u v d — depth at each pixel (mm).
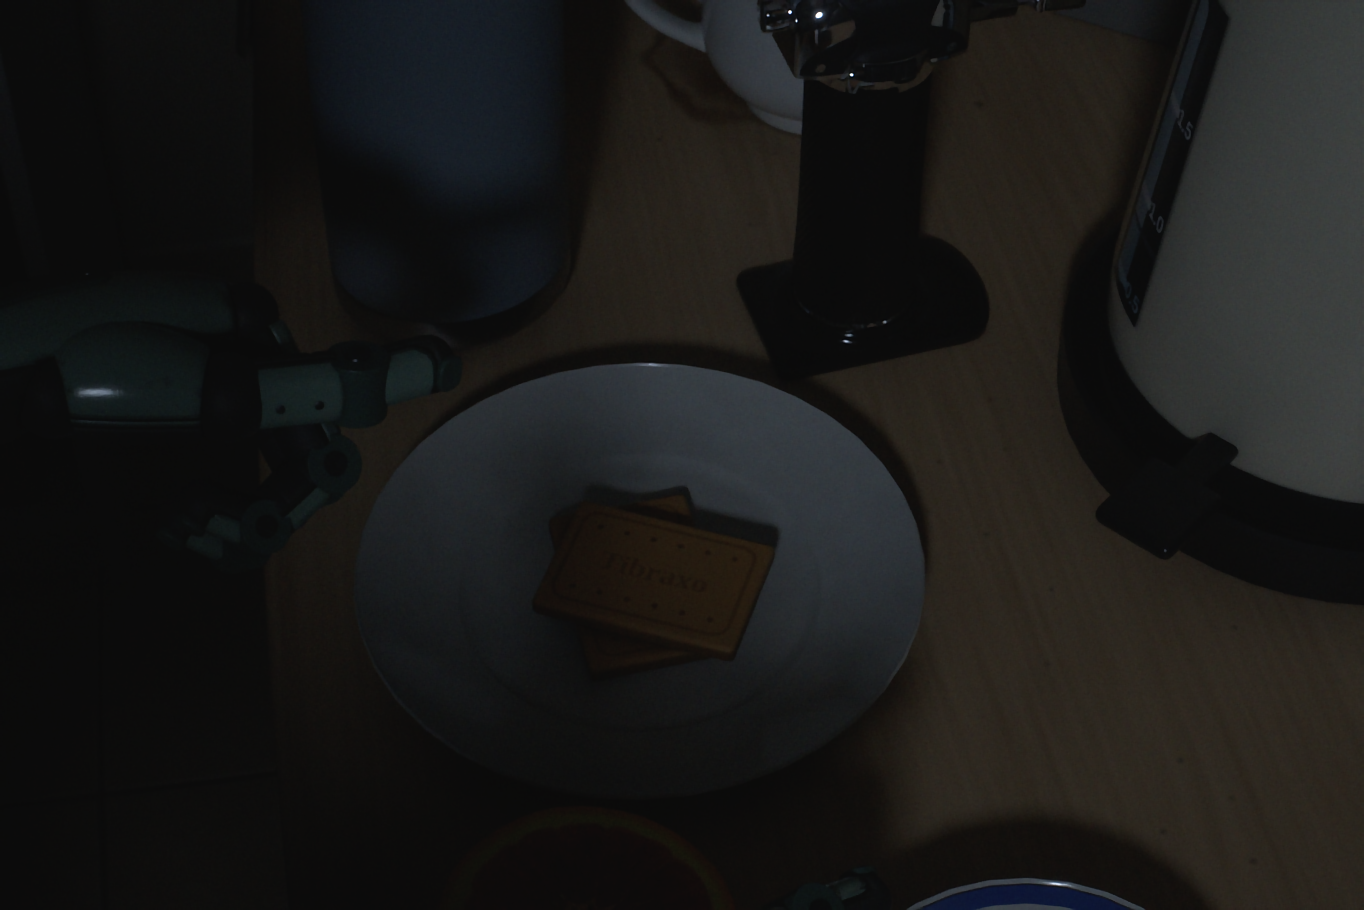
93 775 1542
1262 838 593
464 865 504
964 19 646
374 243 643
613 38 817
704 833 567
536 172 651
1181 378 648
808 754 572
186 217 1858
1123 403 679
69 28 1632
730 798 576
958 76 829
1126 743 611
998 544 659
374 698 580
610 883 511
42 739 1556
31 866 1472
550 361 686
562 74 651
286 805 549
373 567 595
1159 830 590
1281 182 596
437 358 464
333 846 543
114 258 1793
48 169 1488
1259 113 592
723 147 778
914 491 669
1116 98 833
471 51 602
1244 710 626
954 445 686
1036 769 600
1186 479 632
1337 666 643
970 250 756
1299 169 591
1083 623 641
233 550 457
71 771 1541
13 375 411
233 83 1784
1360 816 603
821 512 645
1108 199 787
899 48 637
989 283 745
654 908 509
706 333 707
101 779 1543
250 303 452
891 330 708
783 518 646
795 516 645
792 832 572
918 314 718
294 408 441
